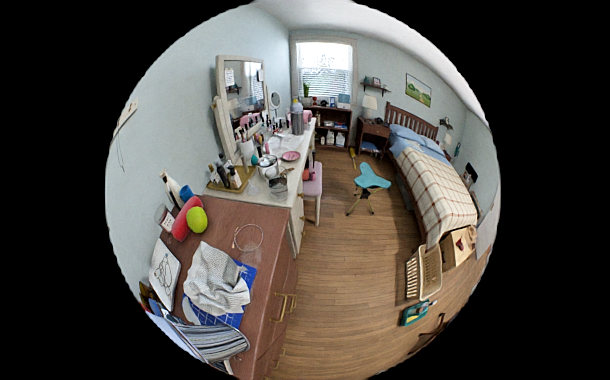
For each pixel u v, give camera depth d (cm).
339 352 33.6
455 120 85.4
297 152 68.8
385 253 100.1
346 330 53.2
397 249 100.2
